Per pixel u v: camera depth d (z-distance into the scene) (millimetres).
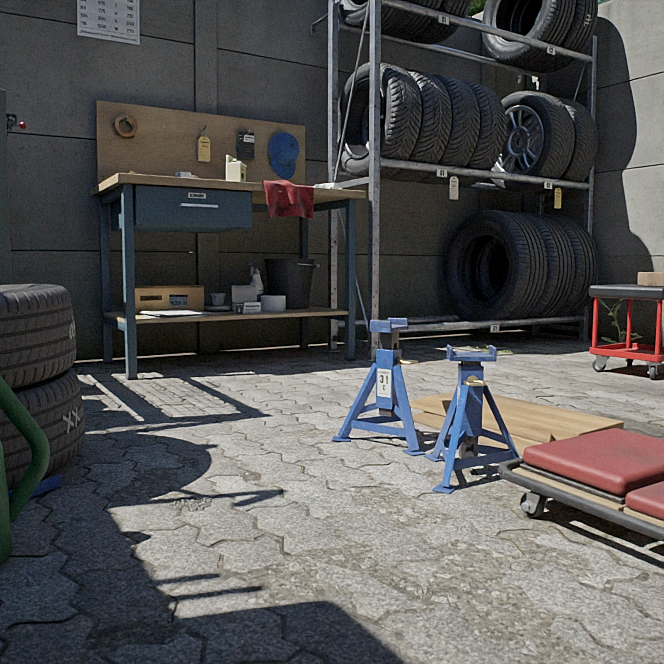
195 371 2852
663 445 1225
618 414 2025
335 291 3502
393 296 4049
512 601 885
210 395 2330
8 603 865
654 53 3635
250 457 1565
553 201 4219
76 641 779
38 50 2855
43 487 1289
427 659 751
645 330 3799
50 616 837
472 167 3460
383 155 3140
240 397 2287
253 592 912
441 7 3255
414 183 4056
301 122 3597
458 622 832
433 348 3690
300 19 3533
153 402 2195
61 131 2943
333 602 885
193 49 3234
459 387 1421
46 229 2950
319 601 888
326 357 3313
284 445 1673
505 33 3461
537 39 3651
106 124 2972
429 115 3142
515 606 871
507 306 3617
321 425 1890
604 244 4015
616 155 3901
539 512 1168
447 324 3430
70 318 1415
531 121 4052
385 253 3986
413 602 885
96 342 3118
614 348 2986
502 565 995
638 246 3809
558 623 826
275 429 1838
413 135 3127
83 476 1409
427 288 4189
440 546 1066
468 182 3587
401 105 3043
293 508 1235
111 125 2984
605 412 2053
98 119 2951
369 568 988
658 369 2927
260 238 3531
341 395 2331
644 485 1068
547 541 1083
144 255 3204
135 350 2620
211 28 3254
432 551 1047
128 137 2992
